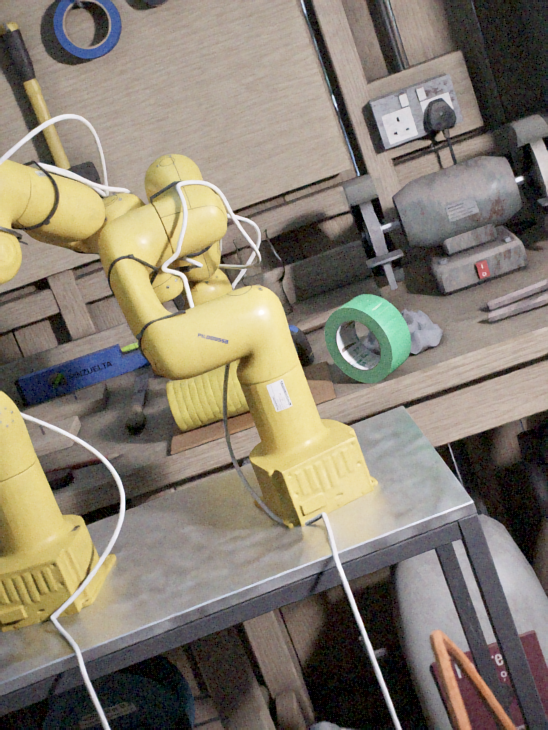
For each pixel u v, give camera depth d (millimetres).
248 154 2502
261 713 2156
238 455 2007
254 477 1900
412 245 2307
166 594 1643
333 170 2515
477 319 2111
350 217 2600
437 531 1598
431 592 2329
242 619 1597
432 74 2485
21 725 1991
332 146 2503
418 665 2337
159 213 1792
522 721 2351
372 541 1590
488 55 2532
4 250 1690
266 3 2430
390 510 1645
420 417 2029
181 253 1814
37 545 1706
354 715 2847
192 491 1933
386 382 1986
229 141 2494
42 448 2222
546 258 2287
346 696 2859
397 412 1944
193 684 2865
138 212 1799
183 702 2481
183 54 2449
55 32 2388
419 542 1599
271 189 2521
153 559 1755
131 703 2380
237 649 2126
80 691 2362
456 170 2280
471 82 2538
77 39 2437
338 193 2543
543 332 1969
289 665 2712
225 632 2113
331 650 2853
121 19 2430
